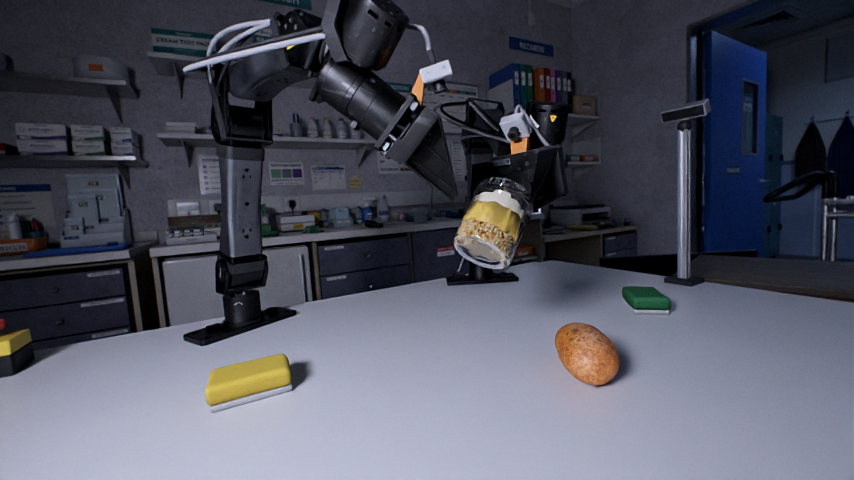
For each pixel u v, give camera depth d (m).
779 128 4.412
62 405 0.444
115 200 1.719
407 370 0.486
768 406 0.361
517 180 0.558
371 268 1.814
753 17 3.821
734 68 2.679
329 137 2.142
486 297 0.825
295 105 2.181
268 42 0.388
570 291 0.834
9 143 1.615
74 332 1.334
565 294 0.811
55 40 1.669
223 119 0.587
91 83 1.570
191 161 1.945
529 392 0.414
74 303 1.330
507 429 0.350
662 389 0.404
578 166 3.184
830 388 0.385
